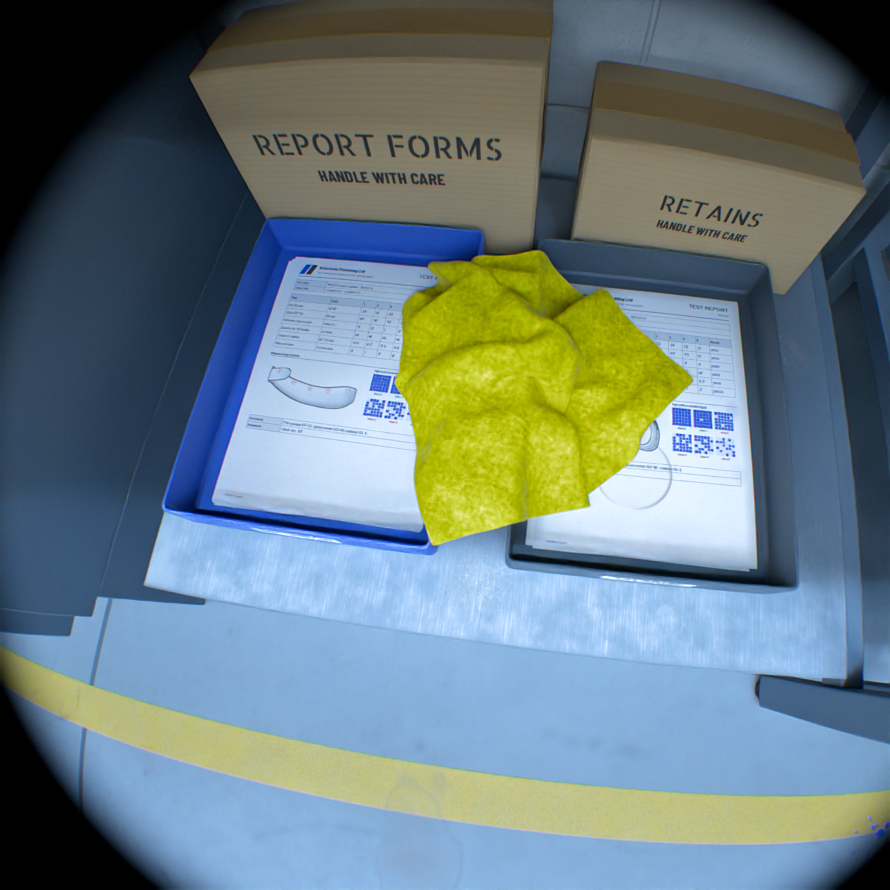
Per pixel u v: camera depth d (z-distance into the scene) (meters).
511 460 0.406
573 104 0.551
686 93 0.404
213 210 0.507
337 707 0.556
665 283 0.520
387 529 0.438
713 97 0.404
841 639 0.407
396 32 0.344
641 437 0.449
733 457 0.455
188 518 0.418
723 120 0.392
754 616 0.415
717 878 0.490
